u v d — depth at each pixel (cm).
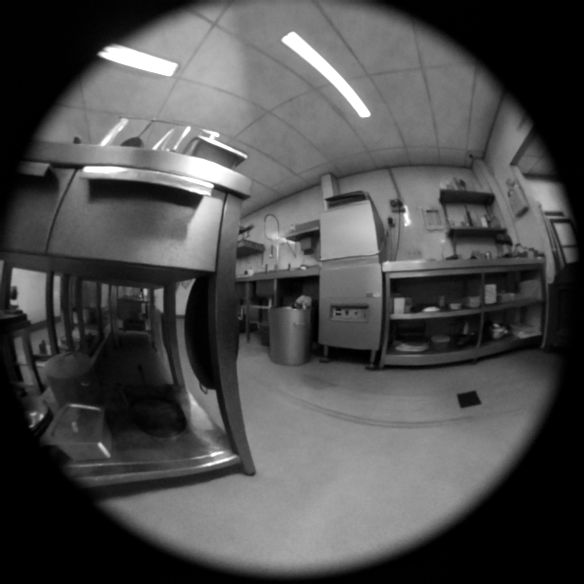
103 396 16.1
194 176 23.6
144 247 18.9
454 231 108.5
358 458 31.5
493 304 50.7
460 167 80.1
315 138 156.0
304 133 148.2
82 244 7.8
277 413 77.2
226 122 116.8
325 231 172.7
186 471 11.3
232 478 21.1
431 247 150.2
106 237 12.5
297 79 55.7
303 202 287.4
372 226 139.6
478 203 73.7
